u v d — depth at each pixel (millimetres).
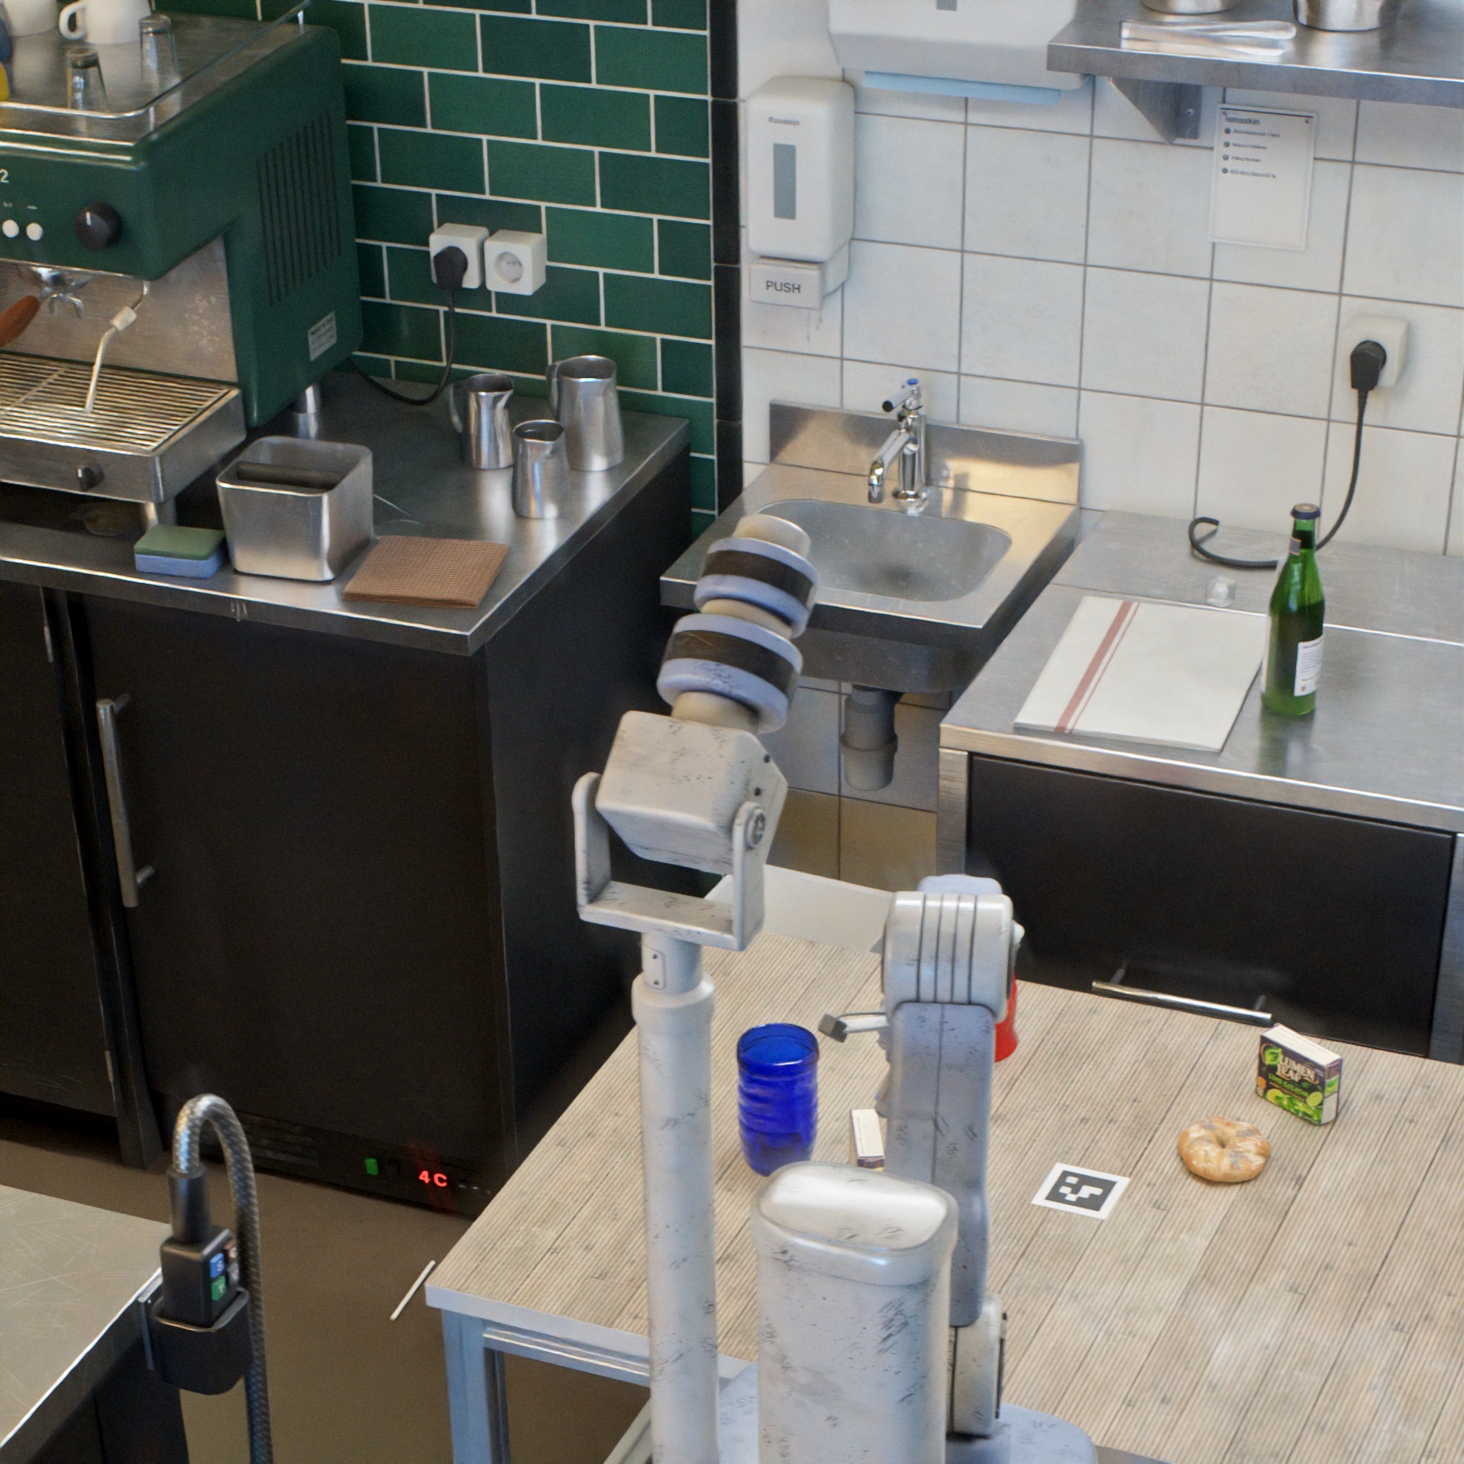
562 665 4326
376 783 4334
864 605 4162
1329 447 4185
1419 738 3825
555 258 4466
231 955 4596
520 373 4584
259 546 4176
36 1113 4943
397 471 4428
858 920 4520
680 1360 2703
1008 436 4333
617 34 4258
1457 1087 3598
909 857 4763
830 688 4662
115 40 4312
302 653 4266
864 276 4305
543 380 4575
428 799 4315
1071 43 3732
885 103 4168
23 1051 4788
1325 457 4196
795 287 4241
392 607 4128
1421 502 4177
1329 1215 3436
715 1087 3664
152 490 4222
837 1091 3648
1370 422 4147
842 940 4548
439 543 4231
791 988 3808
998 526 4313
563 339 4527
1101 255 4166
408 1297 4587
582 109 4333
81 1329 3022
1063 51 3738
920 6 3949
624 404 4545
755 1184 3524
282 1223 4739
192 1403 4442
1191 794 3827
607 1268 3426
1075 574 4177
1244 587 4129
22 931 4660
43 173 4064
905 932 2689
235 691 4342
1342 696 3908
